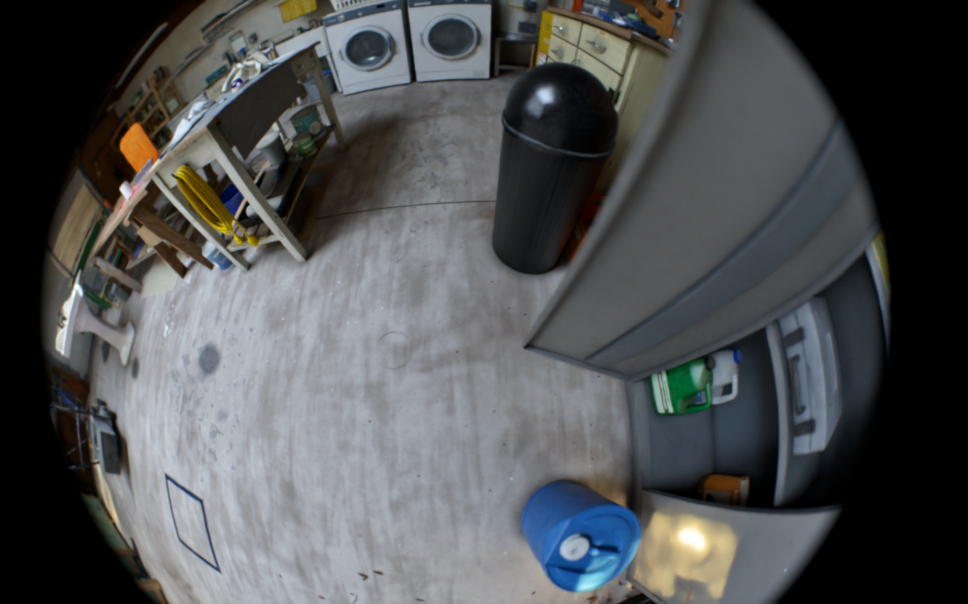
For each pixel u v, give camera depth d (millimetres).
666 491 643
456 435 824
